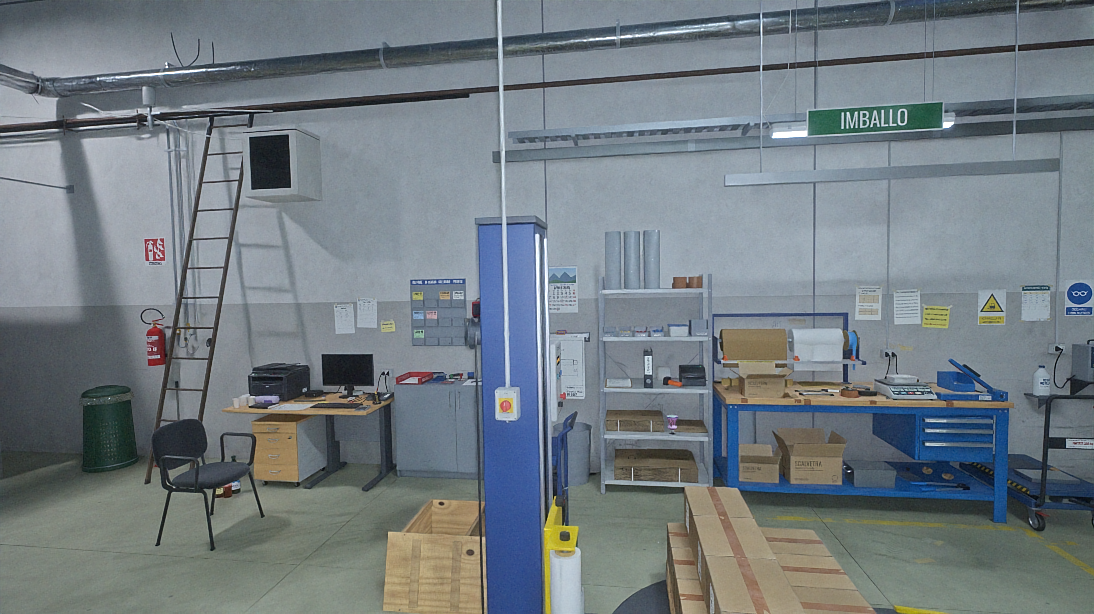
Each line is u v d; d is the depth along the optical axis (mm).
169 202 5764
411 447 5076
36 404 6166
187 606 3117
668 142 4871
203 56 5613
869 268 4718
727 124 4594
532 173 5138
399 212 5366
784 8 4717
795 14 4470
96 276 5953
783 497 4496
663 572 3379
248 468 4175
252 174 5253
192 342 5808
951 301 4630
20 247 6090
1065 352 4471
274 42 5481
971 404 3927
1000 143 4510
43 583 3393
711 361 4442
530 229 2376
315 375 5601
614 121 4994
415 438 5065
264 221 5601
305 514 4346
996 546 3620
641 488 4751
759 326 4887
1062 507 3784
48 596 3247
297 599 3165
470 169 5231
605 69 4982
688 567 2619
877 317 4727
